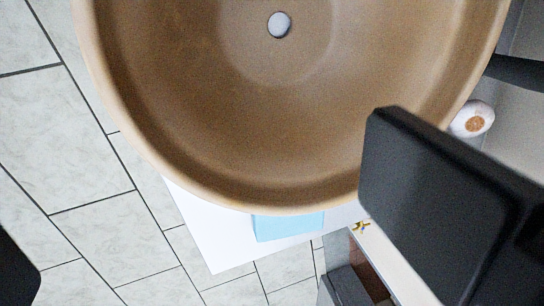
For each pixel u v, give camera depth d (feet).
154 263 5.214
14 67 3.172
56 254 4.515
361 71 0.958
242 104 0.921
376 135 0.224
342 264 7.025
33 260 4.450
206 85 0.827
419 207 0.190
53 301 4.973
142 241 4.881
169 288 5.661
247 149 0.859
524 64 0.941
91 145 3.832
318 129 0.966
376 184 0.238
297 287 6.961
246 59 0.927
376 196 0.242
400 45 0.873
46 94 3.384
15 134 3.501
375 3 0.864
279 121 0.964
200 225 1.259
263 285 6.516
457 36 0.767
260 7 0.862
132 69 0.585
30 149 3.635
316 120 0.979
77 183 4.039
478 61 0.727
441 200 0.169
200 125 0.771
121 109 0.522
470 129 1.283
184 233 5.062
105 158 3.978
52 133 3.616
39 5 2.970
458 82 0.772
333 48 0.982
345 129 0.949
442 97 0.808
